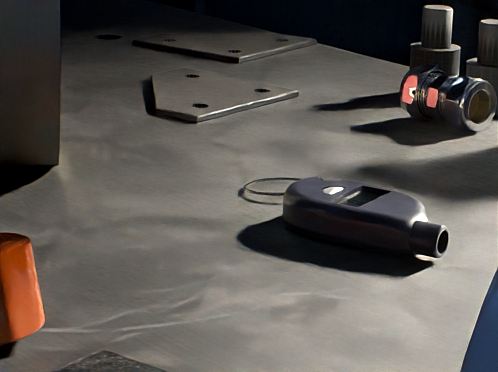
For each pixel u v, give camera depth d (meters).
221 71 0.774
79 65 0.770
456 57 0.736
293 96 0.723
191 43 0.825
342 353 0.422
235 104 0.691
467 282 0.485
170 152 0.616
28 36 0.521
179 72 0.751
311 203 0.514
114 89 0.721
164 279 0.470
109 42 0.832
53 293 0.452
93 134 0.637
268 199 0.560
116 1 0.965
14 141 0.544
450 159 0.631
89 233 0.509
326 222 0.510
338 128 0.671
